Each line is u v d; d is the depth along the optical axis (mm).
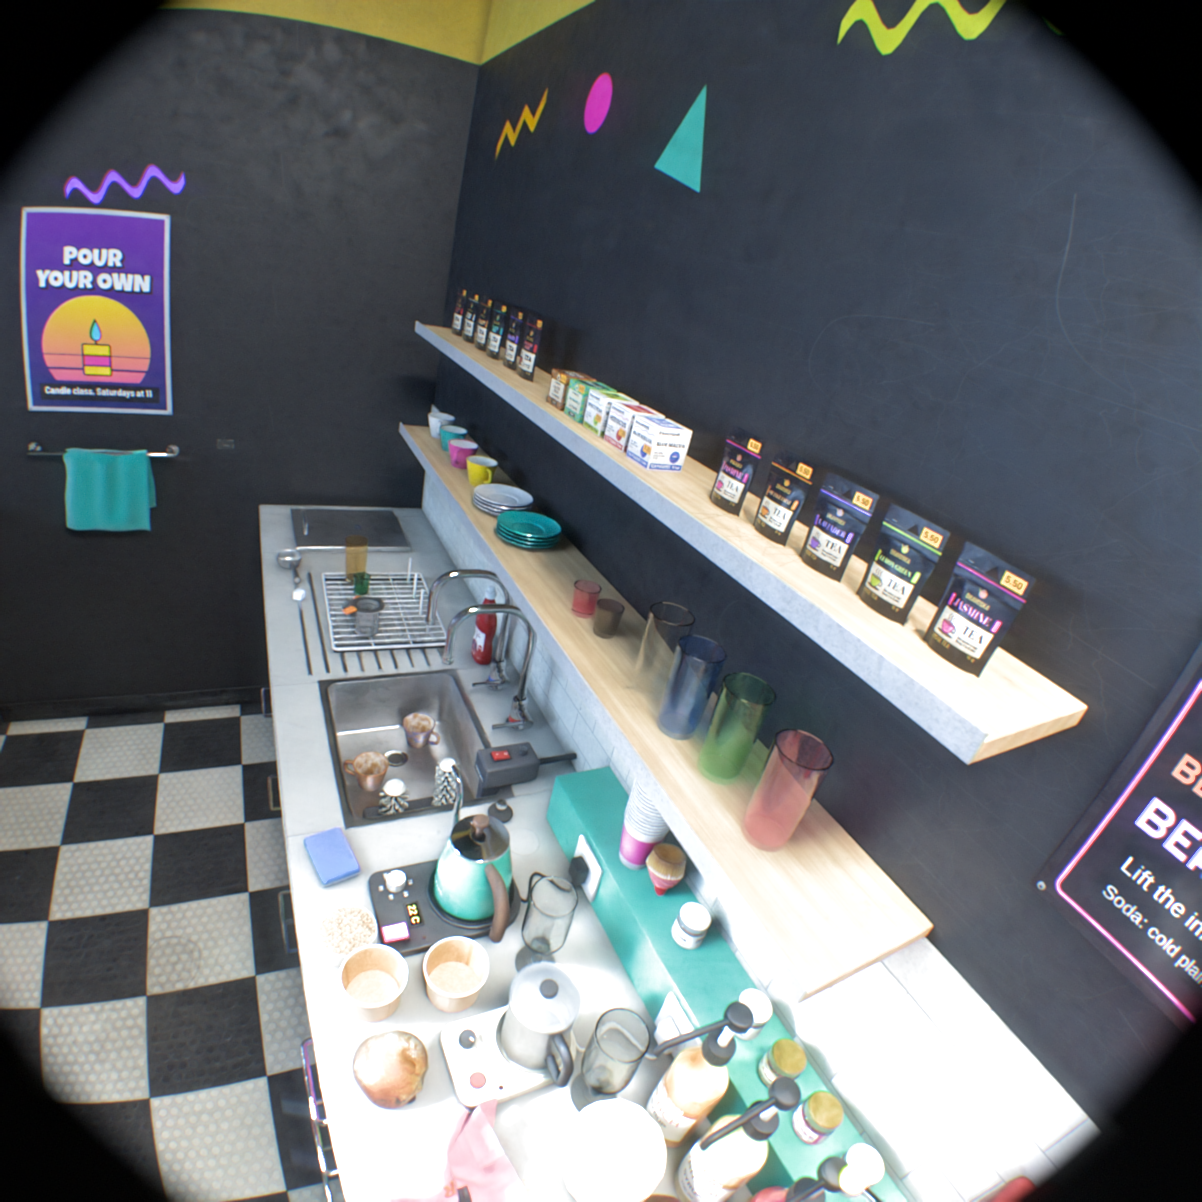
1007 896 601
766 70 835
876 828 747
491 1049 849
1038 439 567
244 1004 1622
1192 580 458
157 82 1540
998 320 592
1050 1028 551
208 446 2132
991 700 503
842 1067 777
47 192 1547
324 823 1159
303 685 1487
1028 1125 548
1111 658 518
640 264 1146
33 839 1851
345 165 1893
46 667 2217
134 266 1758
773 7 808
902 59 646
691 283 1019
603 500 1299
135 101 1539
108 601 2219
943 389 651
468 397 2045
